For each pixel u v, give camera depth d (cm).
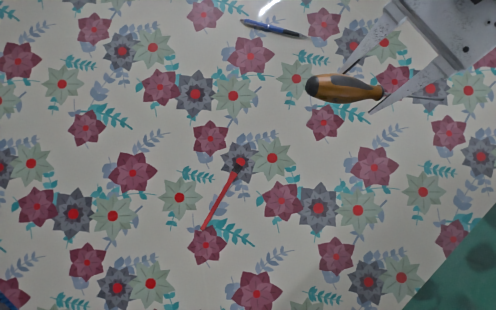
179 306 74.8
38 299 75.0
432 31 42.1
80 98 80.3
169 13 82.7
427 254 76.1
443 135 79.2
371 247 76.3
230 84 80.6
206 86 80.6
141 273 75.6
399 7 43.7
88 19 82.5
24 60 81.3
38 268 75.8
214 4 83.0
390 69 81.1
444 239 76.5
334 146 78.9
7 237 76.5
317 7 82.9
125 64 81.2
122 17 82.6
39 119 79.7
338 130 79.4
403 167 78.3
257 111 79.9
